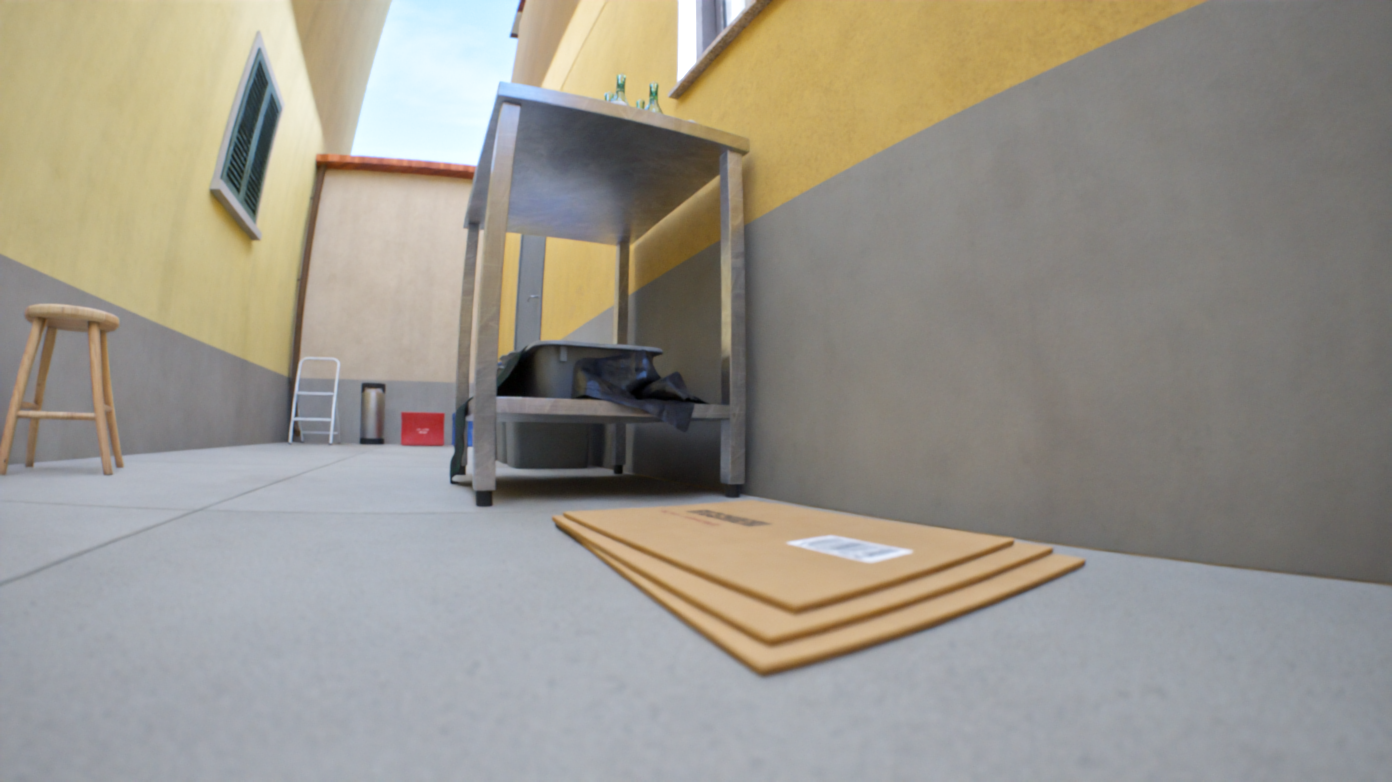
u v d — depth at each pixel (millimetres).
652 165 1262
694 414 1119
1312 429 290
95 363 918
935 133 722
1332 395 271
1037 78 543
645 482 1523
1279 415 321
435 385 5169
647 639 340
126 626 226
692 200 1493
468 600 400
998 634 309
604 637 341
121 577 305
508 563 533
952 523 719
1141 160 437
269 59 2532
